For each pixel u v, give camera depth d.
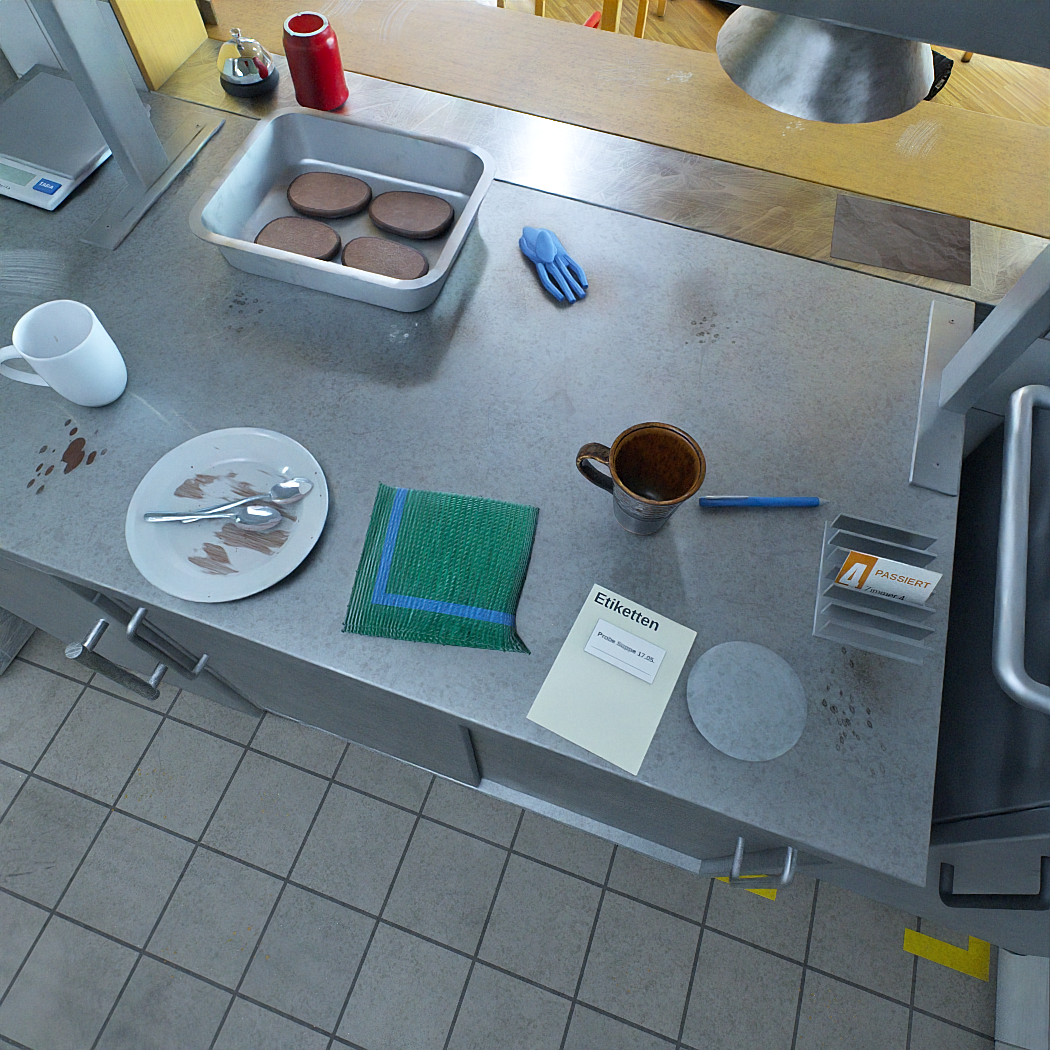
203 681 1.215
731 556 0.738
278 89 1.077
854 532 0.746
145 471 0.773
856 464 0.791
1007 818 0.699
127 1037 1.306
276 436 0.774
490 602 0.702
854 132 1.053
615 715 0.661
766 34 0.546
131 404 0.812
